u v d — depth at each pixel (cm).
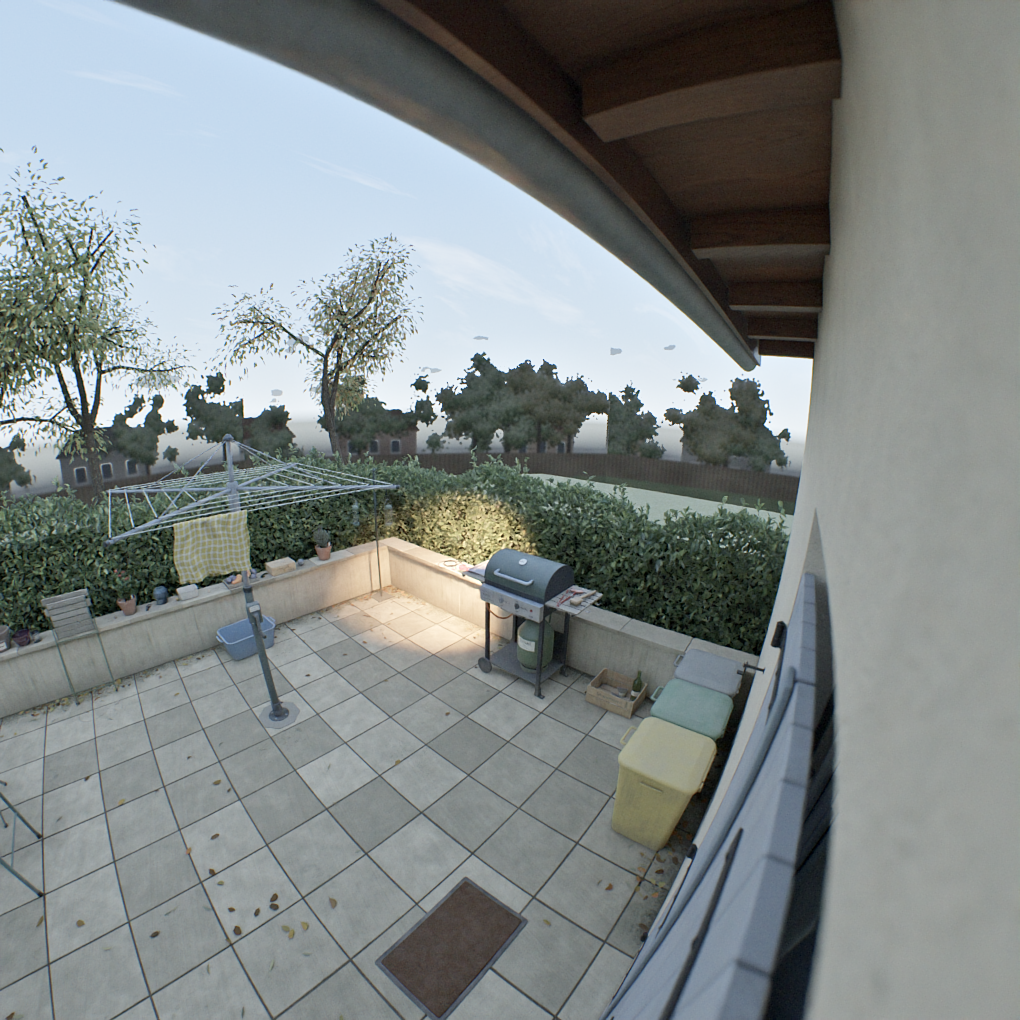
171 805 172.4
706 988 15.4
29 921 83.0
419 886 158.6
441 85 32.3
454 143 42.2
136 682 268.2
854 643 18.4
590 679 340.0
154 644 293.3
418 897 152.6
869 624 16.4
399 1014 98.5
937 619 8.9
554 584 301.4
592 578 379.9
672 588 333.6
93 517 275.2
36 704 206.9
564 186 54.5
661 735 192.7
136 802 165.9
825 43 23.1
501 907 150.0
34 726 188.7
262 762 222.4
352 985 107.0
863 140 21.1
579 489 386.6
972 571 7.3
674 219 79.2
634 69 36.2
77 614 233.9
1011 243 5.4
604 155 51.9
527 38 33.8
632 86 37.1
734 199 70.1
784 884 18.4
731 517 317.0
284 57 23.9
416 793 218.1
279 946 116.3
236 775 207.1
